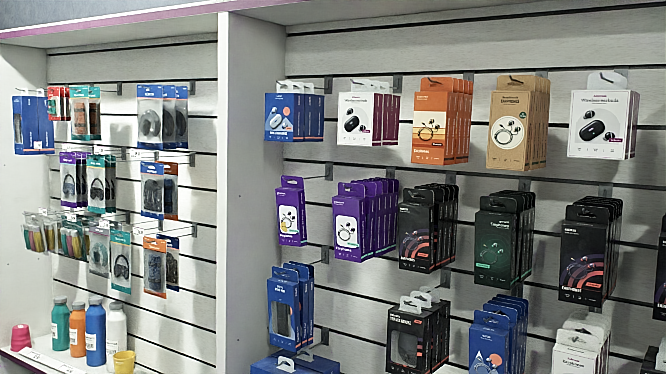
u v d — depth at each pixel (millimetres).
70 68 2176
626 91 920
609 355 1153
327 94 1501
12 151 2191
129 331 2085
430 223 1160
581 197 1160
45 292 2350
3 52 2133
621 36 1096
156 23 1588
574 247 990
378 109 1226
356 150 1462
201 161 1797
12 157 2193
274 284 1402
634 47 1085
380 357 1467
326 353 1568
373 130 1217
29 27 1908
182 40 1806
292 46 1556
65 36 1899
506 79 1055
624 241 1131
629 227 1113
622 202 1102
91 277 2201
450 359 1354
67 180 2062
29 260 2283
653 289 1097
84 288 2256
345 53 1459
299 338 1407
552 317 1211
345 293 1522
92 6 1709
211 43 1733
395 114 1293
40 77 2256
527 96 1012
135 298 2049
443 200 1207
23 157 2228
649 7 1066
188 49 1793
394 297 1430
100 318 2065
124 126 2011
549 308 1213
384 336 1456
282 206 1391
